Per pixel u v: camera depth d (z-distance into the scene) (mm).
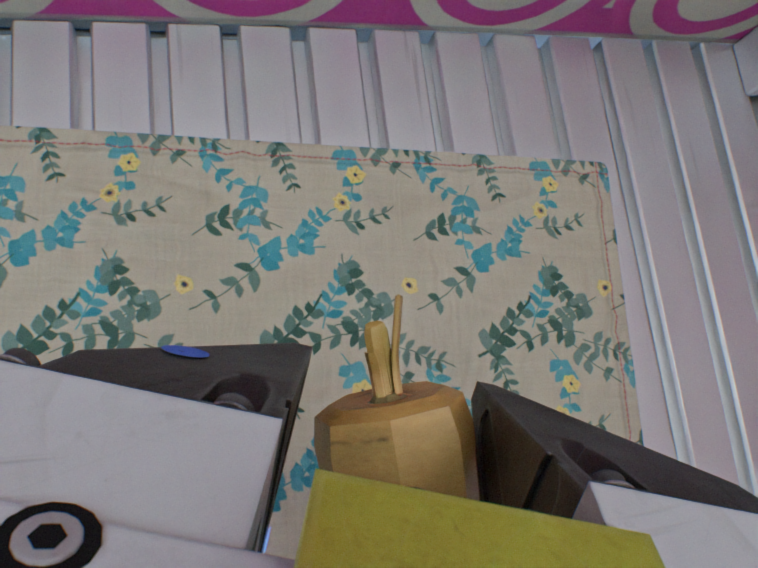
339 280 306
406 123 334
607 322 334
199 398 80
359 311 305
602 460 95
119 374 82
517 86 356
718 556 68
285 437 94
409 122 335
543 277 331
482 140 343
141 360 93
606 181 354
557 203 343
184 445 66
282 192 310
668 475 92
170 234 293
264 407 82
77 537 51
